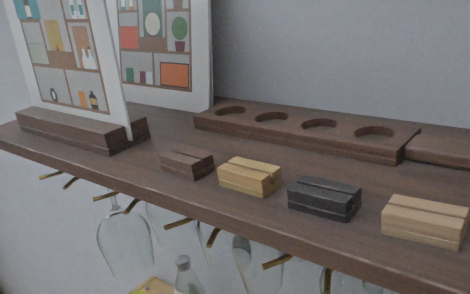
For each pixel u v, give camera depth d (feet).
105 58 1.594
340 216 1.094
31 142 1.887
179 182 1.399
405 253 0.972
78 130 1.707
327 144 1.446
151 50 2.092
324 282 1.152
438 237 0.965
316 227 1.097
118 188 1.501
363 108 1.744
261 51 1.928
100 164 1.595
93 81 1.694
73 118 1.815
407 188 1.216
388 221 1.016
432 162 1.303
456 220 0.956
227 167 1.315
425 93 1.570
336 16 1.651
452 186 1.200
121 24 2.186
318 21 1.704
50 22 1.728
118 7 2.173
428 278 0.895
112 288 4.090
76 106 1.836
